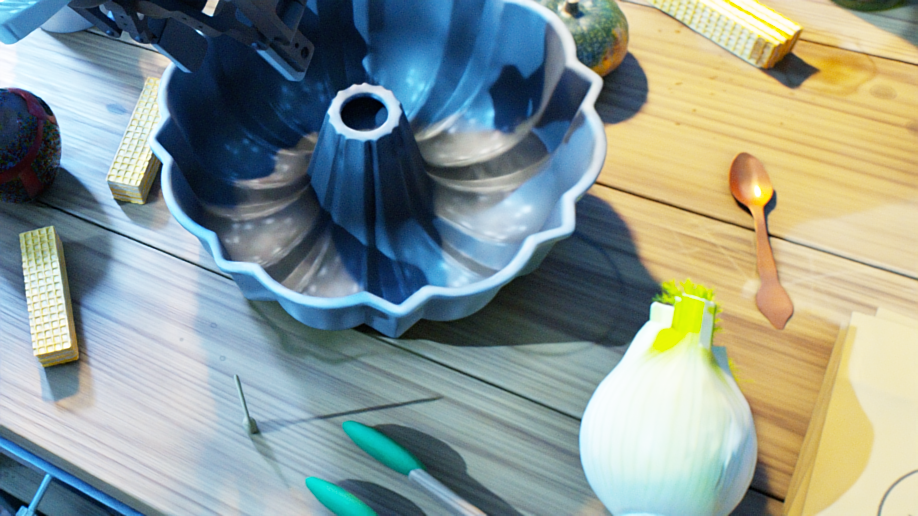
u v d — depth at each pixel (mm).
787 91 657
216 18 492
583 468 560
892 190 605
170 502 603
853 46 664
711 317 496
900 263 581
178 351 657
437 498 556
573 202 545
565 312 611
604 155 555
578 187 548
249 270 570
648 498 479
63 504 1210
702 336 491
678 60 689
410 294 630
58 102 800
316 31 714
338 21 717
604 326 601
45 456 663
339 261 656
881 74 648
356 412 607
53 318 665
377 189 624
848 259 591
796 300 583
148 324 672
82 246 719
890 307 569
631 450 481
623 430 487
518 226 636
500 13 638
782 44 650
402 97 716
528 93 657
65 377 665
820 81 656
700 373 482
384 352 624
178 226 709
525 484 562
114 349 668
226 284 675
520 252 537
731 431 469
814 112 645
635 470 479
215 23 491
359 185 624
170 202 607
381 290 644
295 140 716
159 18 528
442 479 574
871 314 569
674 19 708
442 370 609
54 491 1222
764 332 577
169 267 693
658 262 615
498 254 628
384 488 579
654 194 639
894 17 669
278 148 713
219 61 703
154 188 732
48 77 817
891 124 628
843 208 606
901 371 520
